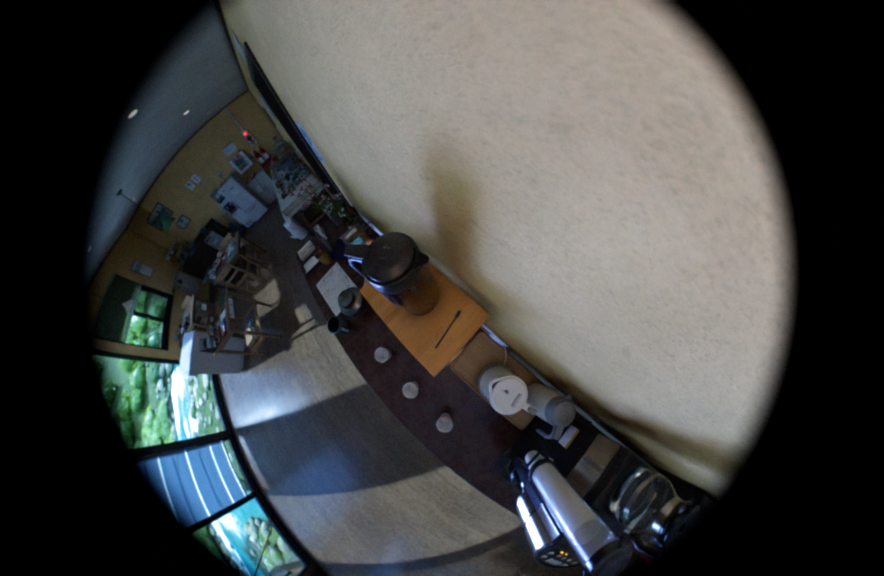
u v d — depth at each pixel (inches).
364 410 55.79
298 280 84.13
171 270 55.49
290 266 89.24
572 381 15.63
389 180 13.91
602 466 7.34
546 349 15.25
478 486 17.75
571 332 9.57
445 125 5.66
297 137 47.62
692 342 2.60
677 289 2.72
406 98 5.53
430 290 13.88
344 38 3.70
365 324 31.70
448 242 14.87
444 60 3.32
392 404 25.32
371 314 32.44
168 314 42.95
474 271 15.31
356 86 6.39
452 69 3.48
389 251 9.84
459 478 42.01
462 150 6.20
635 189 2.62
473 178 7.08
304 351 67.16
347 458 46.44
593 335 7.80
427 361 16.75
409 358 28.55
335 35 3.63
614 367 7.65
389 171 12.51
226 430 42.33
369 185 19.37
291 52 5.71
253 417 51.30
